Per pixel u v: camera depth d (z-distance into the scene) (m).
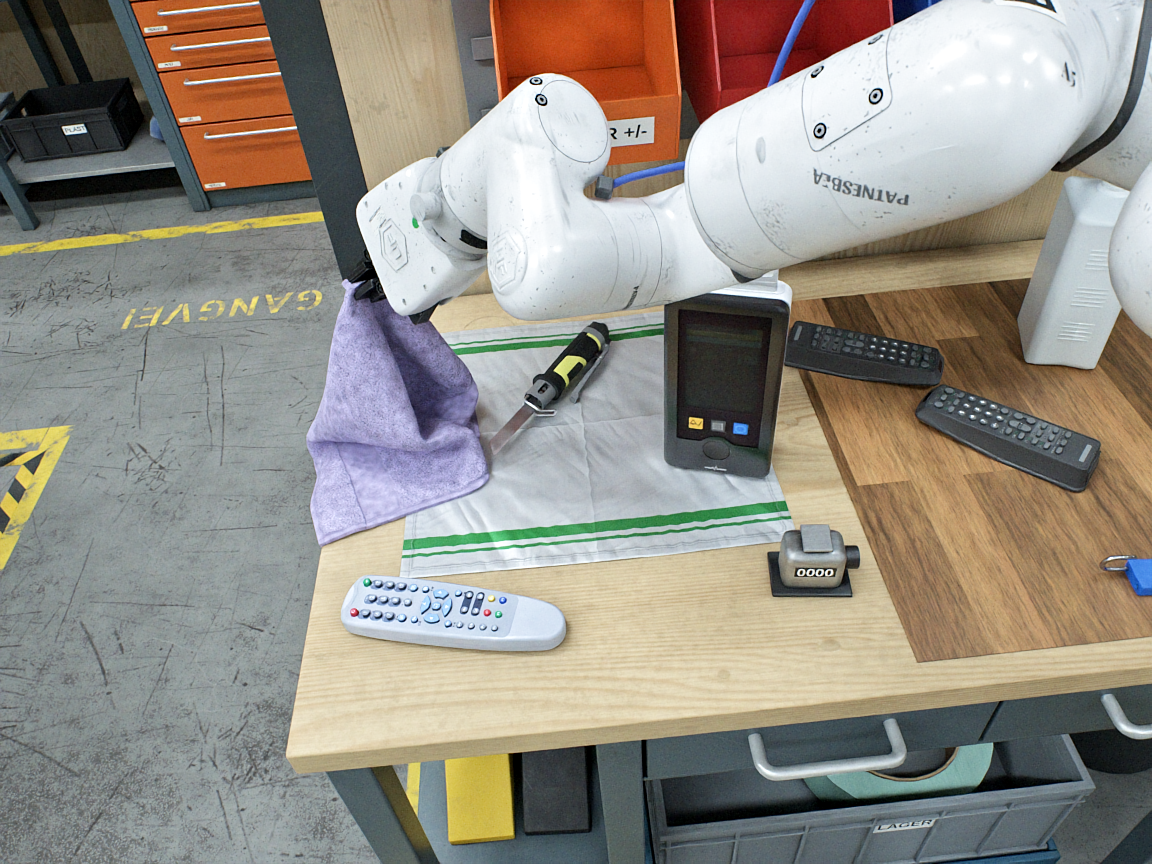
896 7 0.763
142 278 2.911
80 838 1.533
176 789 1.589
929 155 0.329
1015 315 0.988
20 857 1.515
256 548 2.003
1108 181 0.405
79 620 1.887
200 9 2.705
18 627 1.884
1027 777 1.276
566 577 0.766
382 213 0.666
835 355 0.921
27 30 3.324
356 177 0.984
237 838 1.516
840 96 0.349
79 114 3.139
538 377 0.922
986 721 0.766
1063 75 0.318
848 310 1.017
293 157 3.108
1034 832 1.226
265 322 2.667
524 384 0.962
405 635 0.716
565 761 1.054
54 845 1.527
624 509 0.817
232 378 2.475
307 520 2.055
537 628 0.704
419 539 0.808
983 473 0.818
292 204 3.214
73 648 1.834
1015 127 0.313
